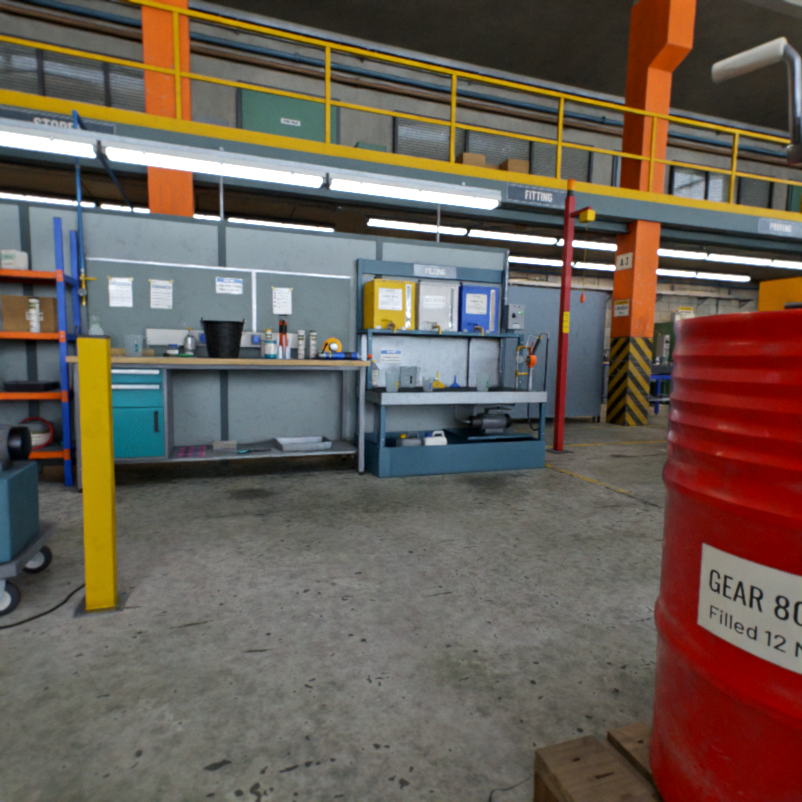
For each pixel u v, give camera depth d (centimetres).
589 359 770.4
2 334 347.4
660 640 103.6
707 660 87.9
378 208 648.5
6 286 384.7
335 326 463.0
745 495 81.3
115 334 406.8
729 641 84.3
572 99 667.2
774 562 78.4
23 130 335.4
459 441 512.6
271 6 821.1
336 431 476.2
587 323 763.4
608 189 696.8
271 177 390.0
